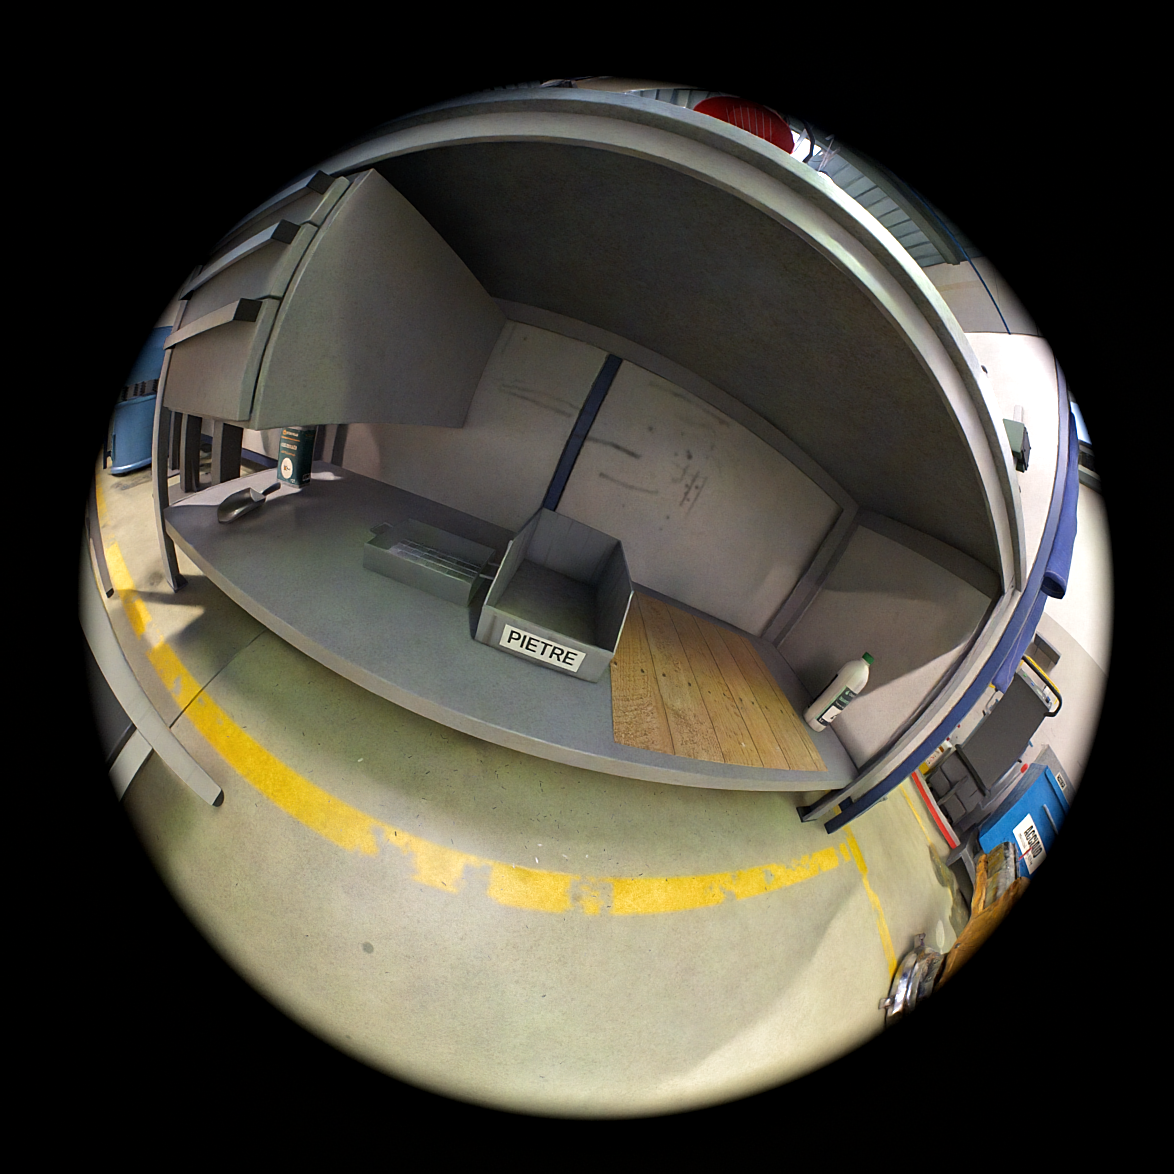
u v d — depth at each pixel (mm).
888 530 674
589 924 276
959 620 404
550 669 460
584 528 700
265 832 152
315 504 510
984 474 145
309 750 298
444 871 274
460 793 393
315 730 330
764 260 169
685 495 878
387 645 344
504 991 144
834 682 612
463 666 384
